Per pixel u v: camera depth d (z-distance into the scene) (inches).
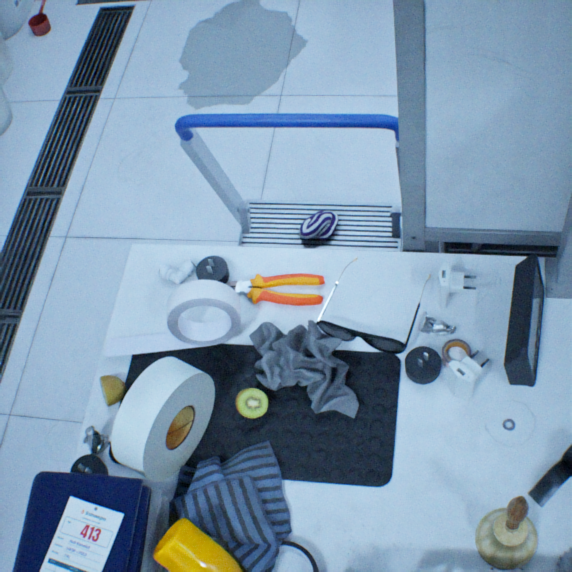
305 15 115.77
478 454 42.08
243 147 103.15
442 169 45.34
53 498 38.00
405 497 41.40
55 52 119.57
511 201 46.85
